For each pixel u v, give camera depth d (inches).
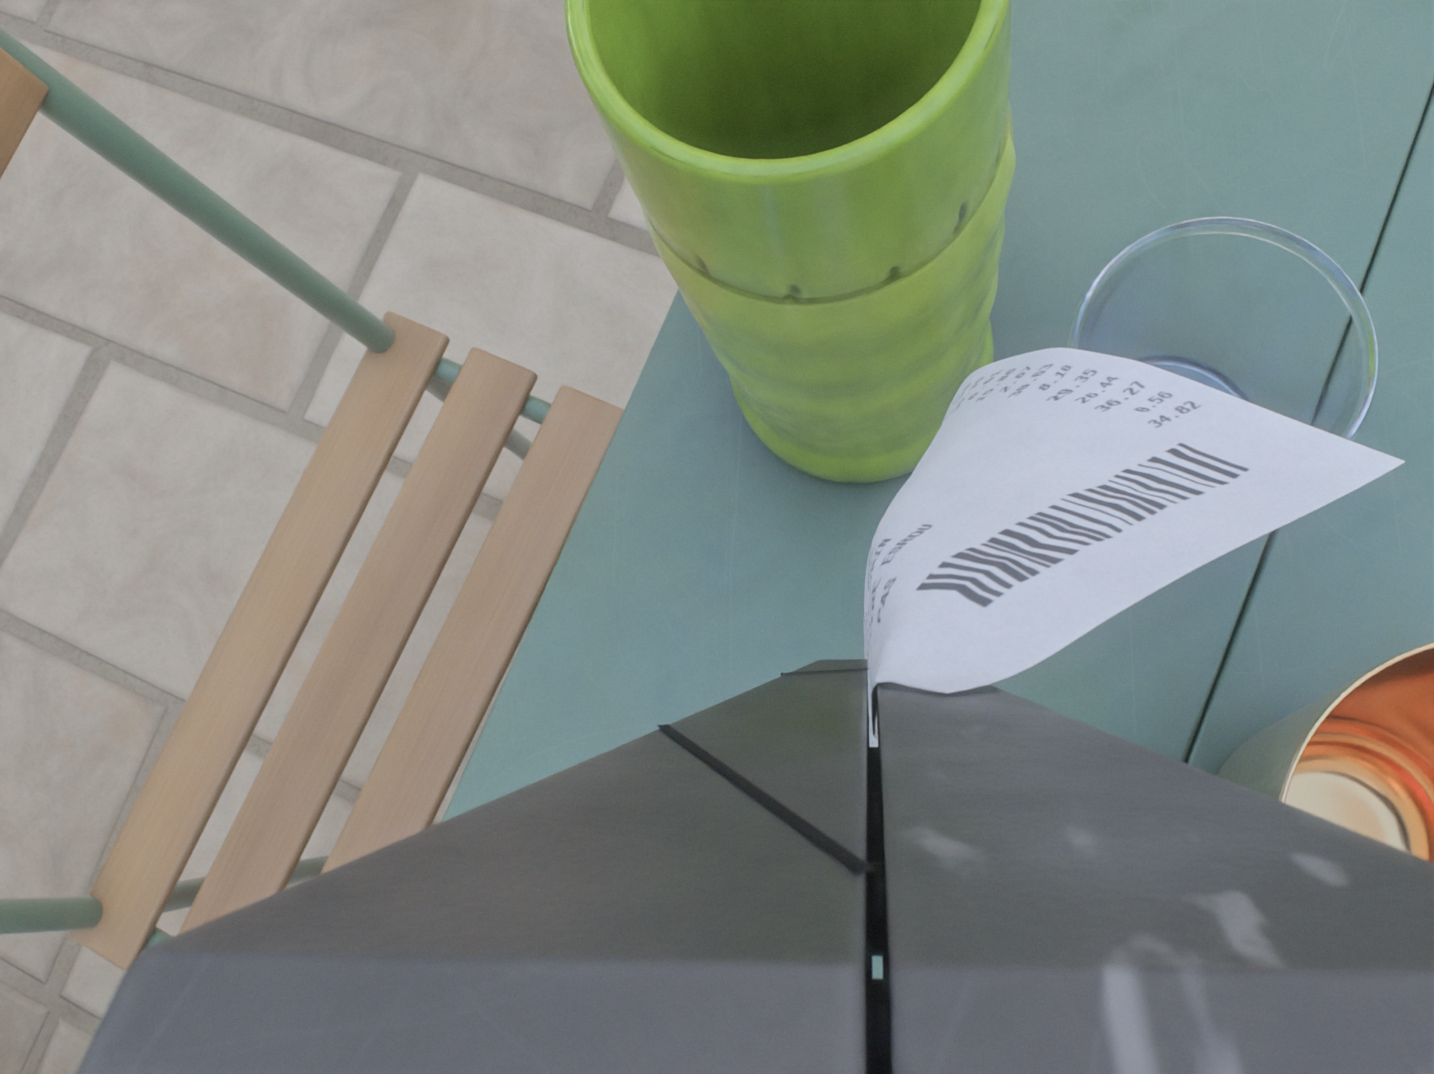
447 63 50.66
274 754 26.82
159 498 49.23
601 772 2.81
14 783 48.03
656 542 14.22
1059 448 5.66
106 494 49.71
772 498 14.07
